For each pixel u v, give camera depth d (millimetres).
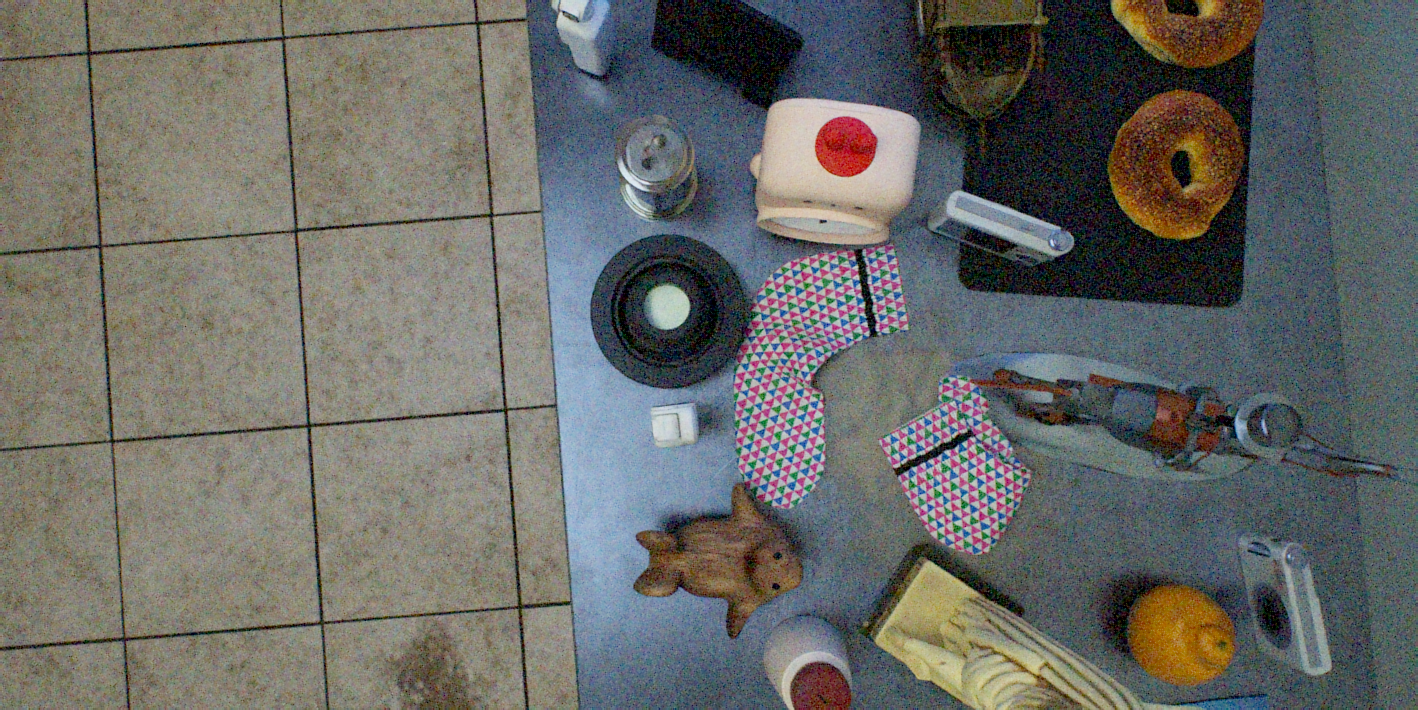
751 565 710
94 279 1666
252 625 1649
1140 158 755
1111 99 785
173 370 1662
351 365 1662
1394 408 838
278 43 1679
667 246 744
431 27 1682
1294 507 779
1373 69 831
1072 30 787
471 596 1650
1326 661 716
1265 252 786
